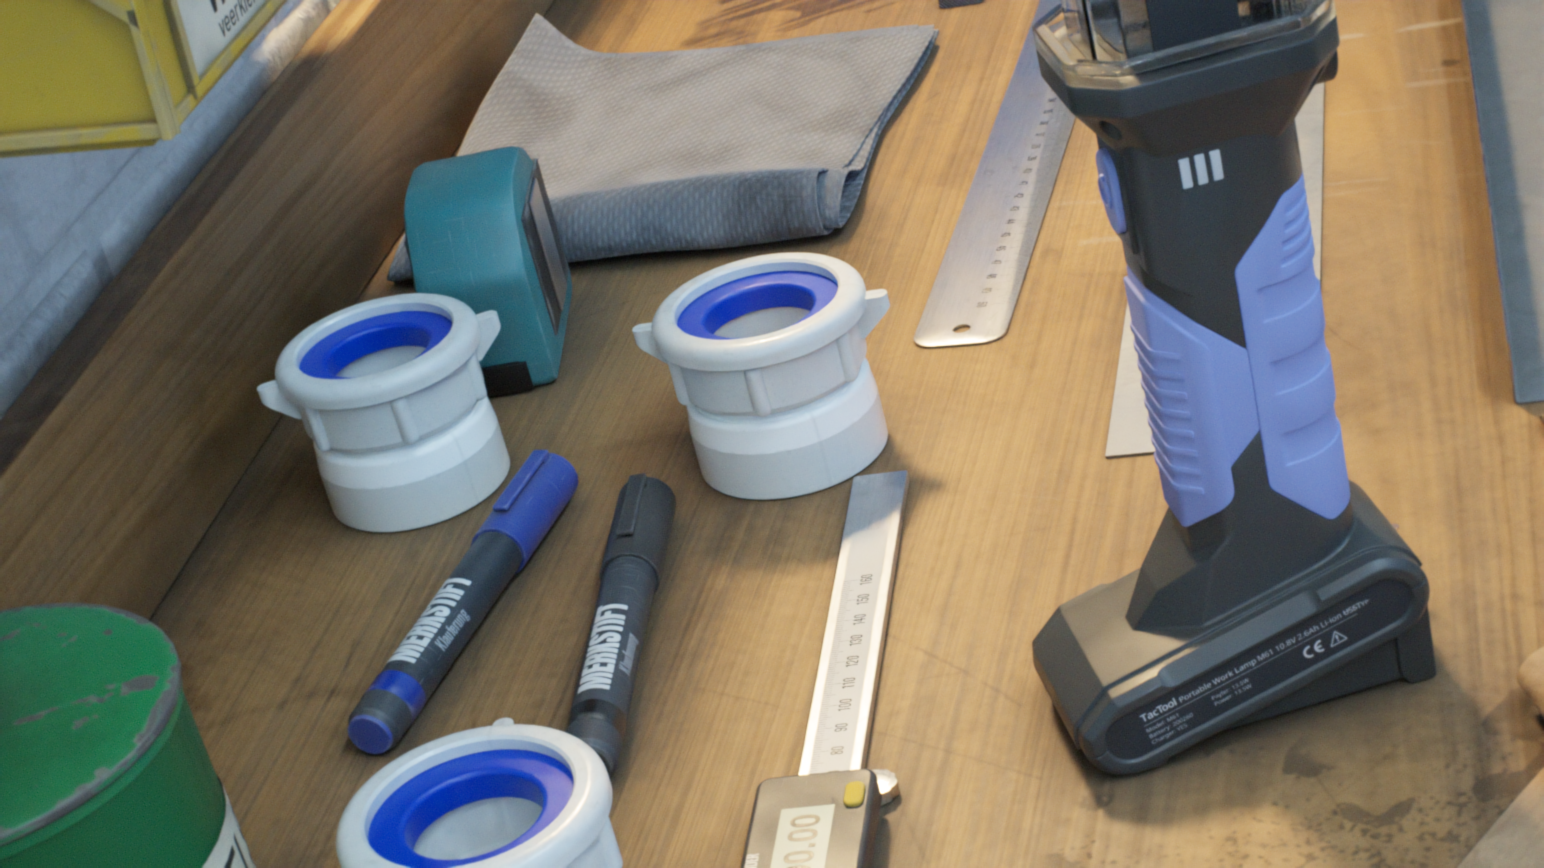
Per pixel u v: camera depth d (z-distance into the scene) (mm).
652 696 783
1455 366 847
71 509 835
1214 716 704
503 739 683
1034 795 710
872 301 853
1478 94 1004
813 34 1186
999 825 702
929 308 947
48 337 889
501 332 947
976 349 918
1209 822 686
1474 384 836
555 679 801
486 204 940
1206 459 681
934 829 706
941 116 1085
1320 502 693
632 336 977
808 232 1005
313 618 857
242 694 828
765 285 875
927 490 848
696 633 806
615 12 1258
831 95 1104
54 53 614
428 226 941
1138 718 699
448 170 958
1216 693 701
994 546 814
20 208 884
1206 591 697
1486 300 877
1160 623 708
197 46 634
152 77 609
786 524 848
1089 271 949
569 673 802
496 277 937
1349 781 688
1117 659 706
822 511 850
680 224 1016
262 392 884
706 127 1102
